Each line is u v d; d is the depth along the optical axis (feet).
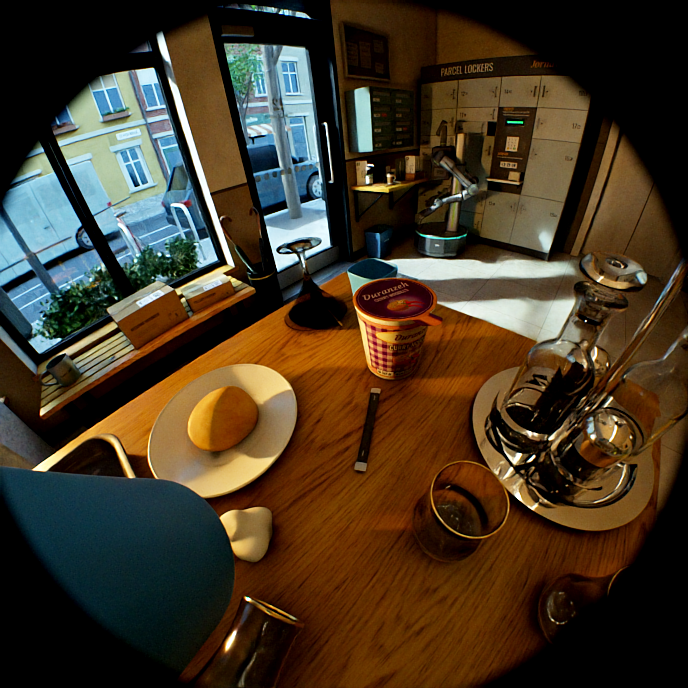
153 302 4.384
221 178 5.264
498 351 1.188
